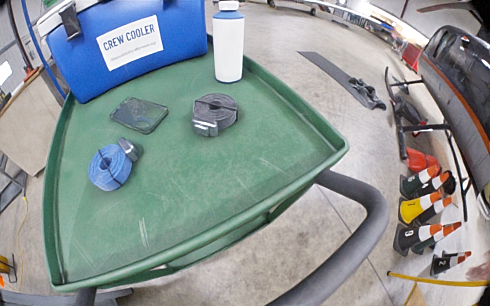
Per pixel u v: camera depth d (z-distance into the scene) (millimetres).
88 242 172
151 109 327
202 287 752
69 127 303
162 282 743
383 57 3568
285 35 2989
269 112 327
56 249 146
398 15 4906
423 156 1110
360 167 1211
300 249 883
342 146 258
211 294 732
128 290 640
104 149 236
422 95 2529
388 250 813
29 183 927
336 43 3208
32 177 976
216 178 246
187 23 356
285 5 7508
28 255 513
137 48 337
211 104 294
